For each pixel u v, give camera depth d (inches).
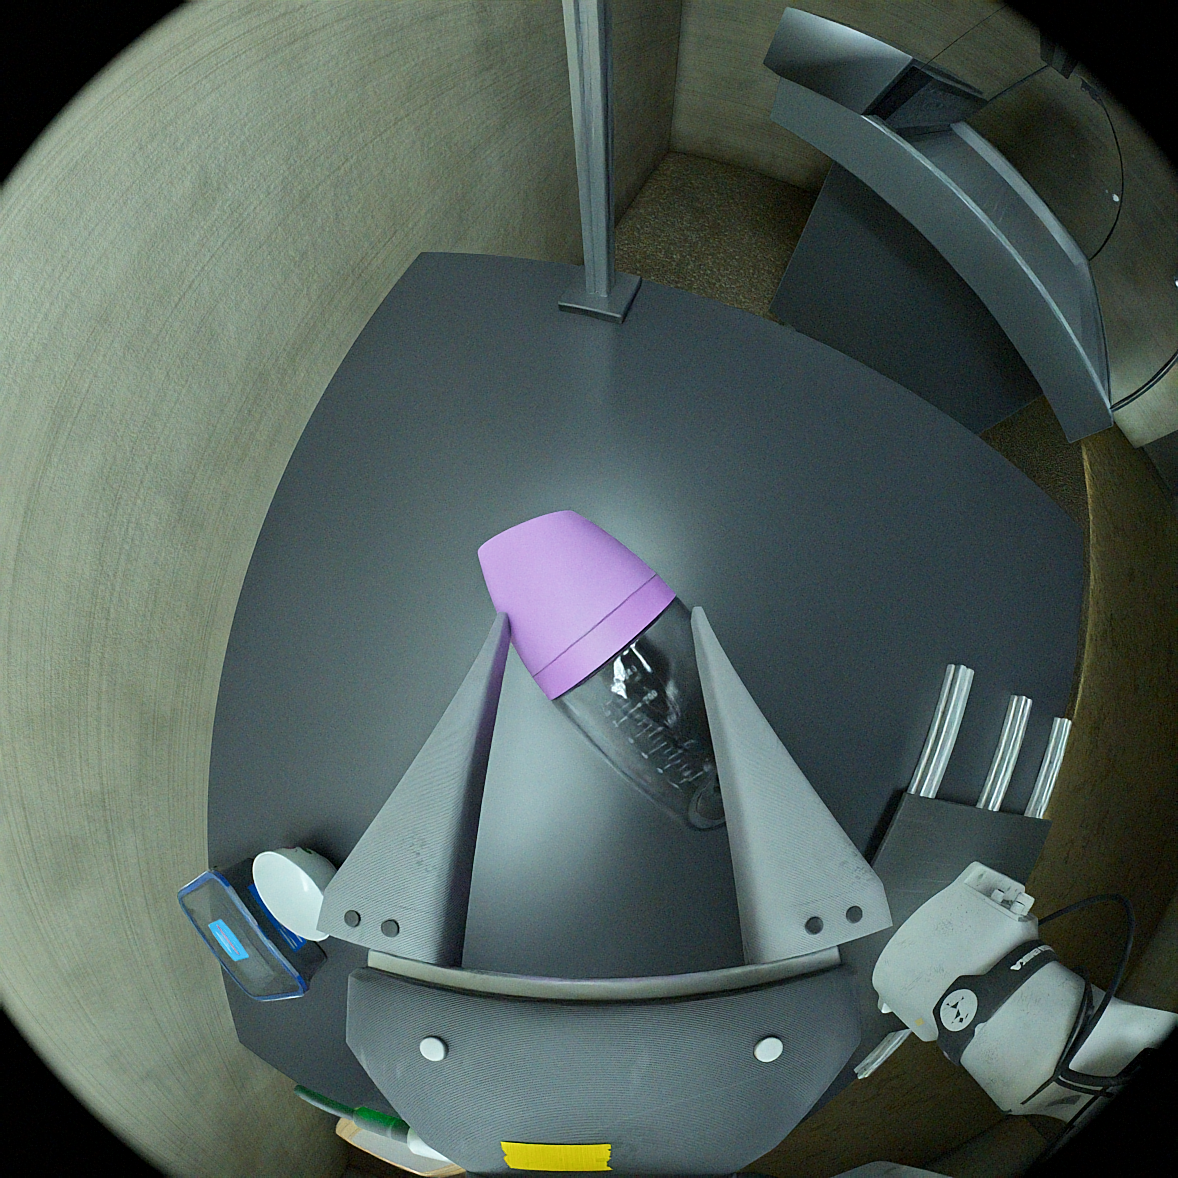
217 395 11.03
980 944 5.96
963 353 23.90
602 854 10.79
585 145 6.20
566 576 5.97
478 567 11.74
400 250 16.64
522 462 12.02
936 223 13.40
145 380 7.38
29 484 3.86
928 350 27.07
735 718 4.50
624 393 12.14
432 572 11.78
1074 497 39.43
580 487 11.87
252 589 12.01
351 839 11.02
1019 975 3.79
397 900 2.85
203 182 4.64
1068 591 10.81
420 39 5.87
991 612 10.98
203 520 12.65
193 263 6.69
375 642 11.64
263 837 11.06
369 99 7.47
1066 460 40.13
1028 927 5.48
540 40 10.80
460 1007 2.06
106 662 8.49
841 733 10.88
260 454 14.76
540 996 2.44
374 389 12.56
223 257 7.75
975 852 9.08
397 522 11.98
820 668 11.11
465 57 8.79
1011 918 5.84
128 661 9.69
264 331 11.78
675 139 45.65
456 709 4.75
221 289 8.58
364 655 11.61
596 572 6.02
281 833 11.07
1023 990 3.27
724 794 4.28
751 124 37.08
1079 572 10.85
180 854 12.24
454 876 3.28
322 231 11.33
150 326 6.49
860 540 11.43
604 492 11.83
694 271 44.54
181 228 5.23
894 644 11.07
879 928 2.35
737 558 11.51
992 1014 3.45
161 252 5.13
